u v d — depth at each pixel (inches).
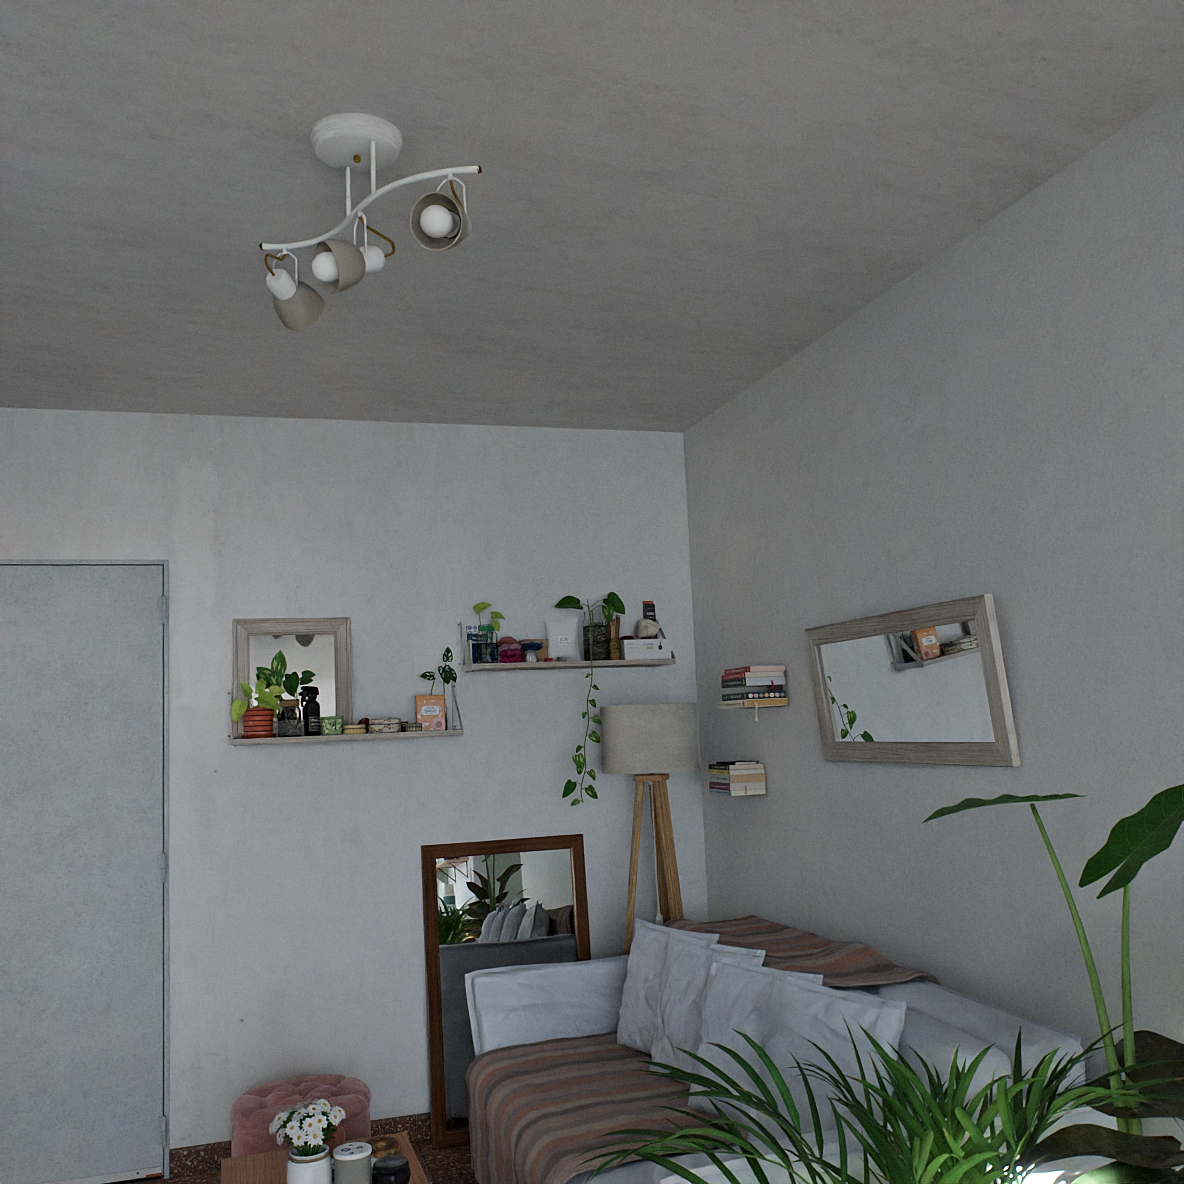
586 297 121.94
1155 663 87.92
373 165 84.75
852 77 81.90
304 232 103.28
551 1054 133.72
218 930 152.43
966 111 87.24
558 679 170.26
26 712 148.68
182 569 156.50
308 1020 154.39
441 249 78.57
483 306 123.26
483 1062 135.03
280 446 162.34
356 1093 127.51
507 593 169.53
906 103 85.72
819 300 125.77
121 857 149.95
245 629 157.19
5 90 78.99
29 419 153.05
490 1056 135.92
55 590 151.43
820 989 101.32
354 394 153.20
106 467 155.19
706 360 145.12
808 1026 98.61
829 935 137.09
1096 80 83.67
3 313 119.42
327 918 156.66
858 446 129.82
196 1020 150.34
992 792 107.12
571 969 143.13
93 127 84.21
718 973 115.01
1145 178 88.52
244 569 158.90
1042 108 87.27
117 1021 147.53
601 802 169.96
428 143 88.56
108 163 89.52
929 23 75.84
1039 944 100.96
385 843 160.11
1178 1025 86.02
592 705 161.97
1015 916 104.07
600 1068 127.80
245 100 81.51
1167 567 86.71
